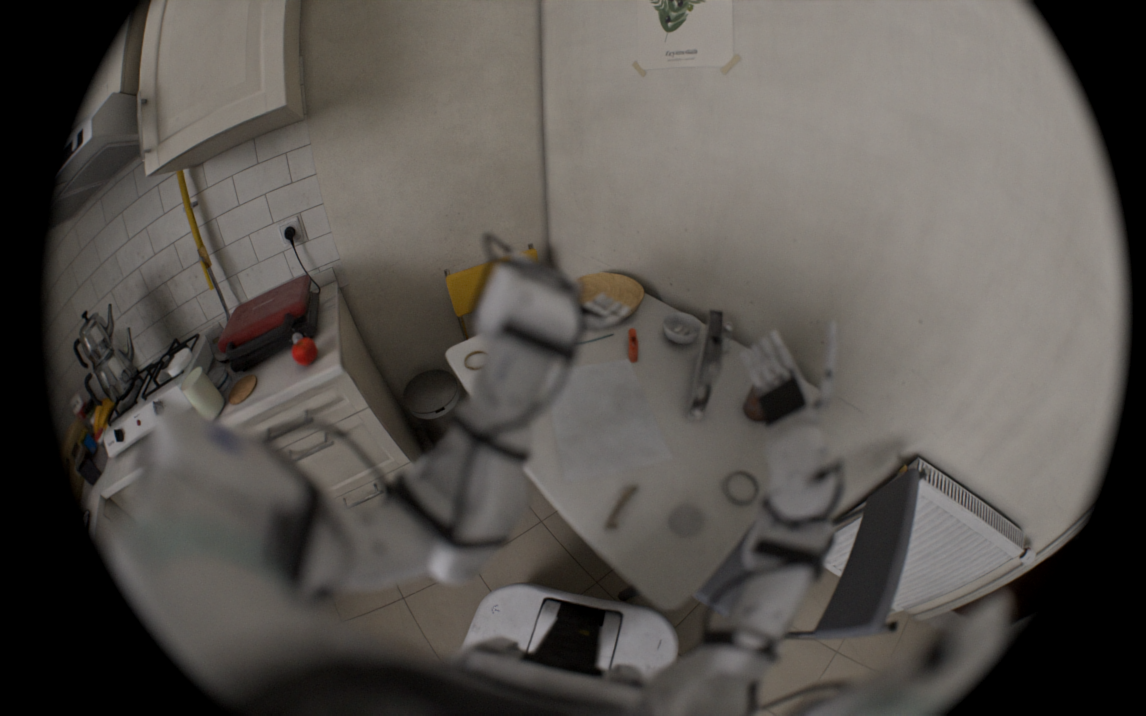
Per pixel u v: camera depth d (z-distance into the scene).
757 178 0.620
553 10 0.800
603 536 0.414
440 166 0.954
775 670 0.415
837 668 0.312
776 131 0.532
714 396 0.661
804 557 0.204
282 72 0.310
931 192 0.315
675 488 0.483
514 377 0.306
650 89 0.720
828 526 0.227
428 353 1.256
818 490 0.238
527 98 1.027
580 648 0.316
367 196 0.828
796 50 0.397
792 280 0.648
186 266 0.419
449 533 0.230
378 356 1.092
